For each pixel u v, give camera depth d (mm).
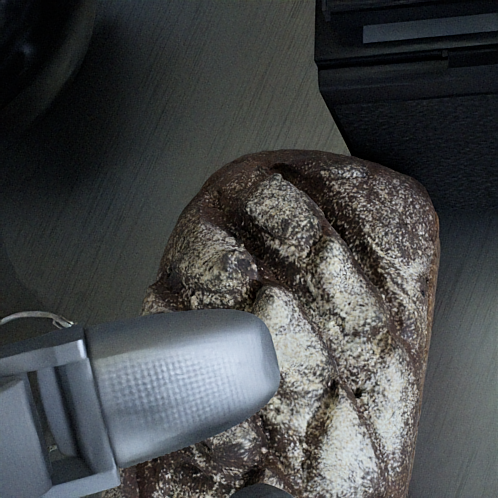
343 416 334
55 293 477
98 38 510
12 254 488
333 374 337
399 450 338
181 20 501
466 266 435
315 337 339
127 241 476
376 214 357
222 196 373
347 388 339
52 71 435
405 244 355
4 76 416
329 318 346
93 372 200
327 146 465
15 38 412
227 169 384
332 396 338
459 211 443
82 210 485
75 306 473
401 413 340
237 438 326
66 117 502
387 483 335
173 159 482
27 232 489
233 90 484
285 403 336
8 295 481
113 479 203
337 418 333
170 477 339
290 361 334
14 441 190
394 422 339
